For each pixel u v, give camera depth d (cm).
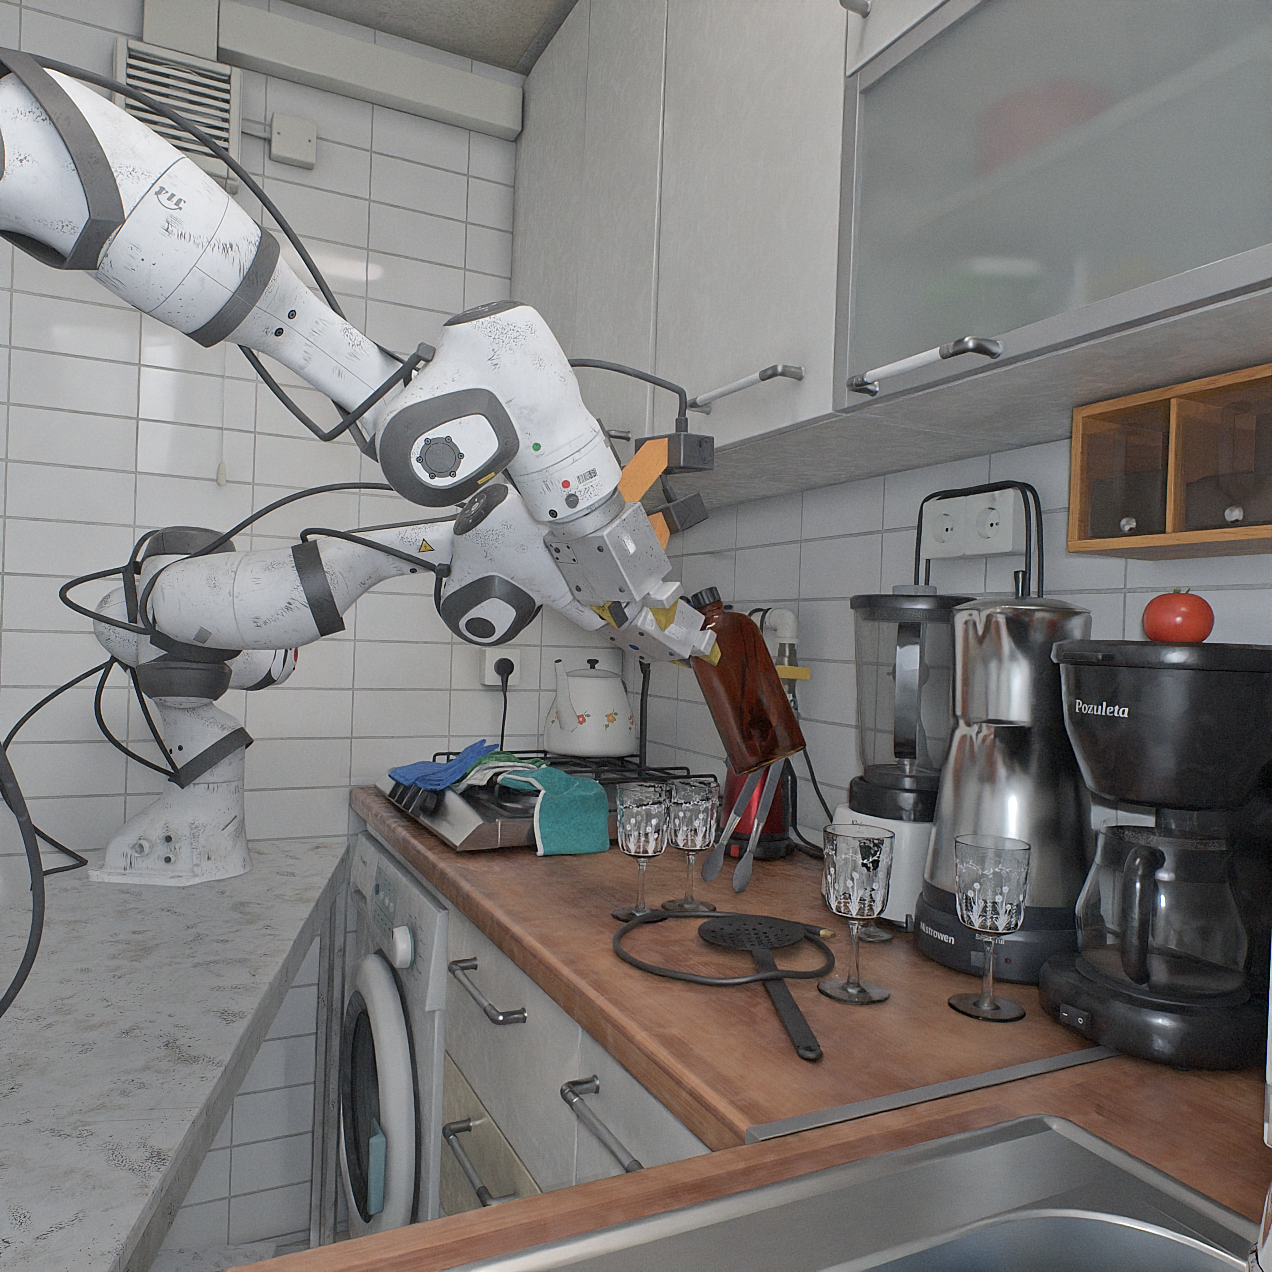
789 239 113.4
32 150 61.8
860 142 103.1
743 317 121.9
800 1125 64.1
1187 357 80.8
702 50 133.3
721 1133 66.4
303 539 107.6
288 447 186.5
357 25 190.6
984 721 96.4
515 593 98.0
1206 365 82.8
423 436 74.7
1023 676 94.2
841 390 103.7
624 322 151.7
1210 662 73.6
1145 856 75.6
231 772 143.8
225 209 67.9
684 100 137.5
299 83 186.2
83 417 171.2
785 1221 53.3
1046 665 93.9
